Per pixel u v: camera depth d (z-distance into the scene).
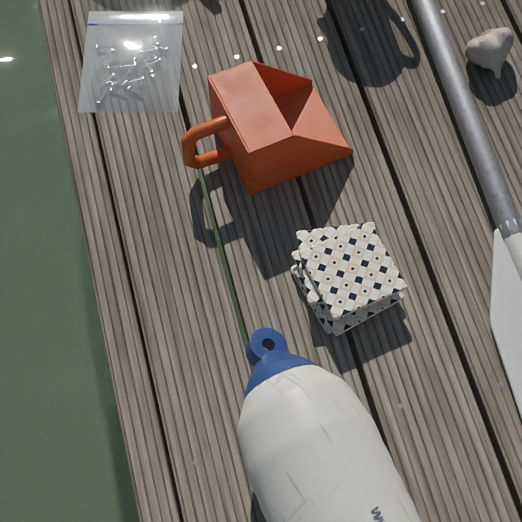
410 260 1.226
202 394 1.148
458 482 1.097
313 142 1.229
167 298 1.206
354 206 1.263
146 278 1.219
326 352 1.172
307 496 0.951
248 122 1.204
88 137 1.317
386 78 1.357
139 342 1.181
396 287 1.161
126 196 1.274
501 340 1.164
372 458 0.977
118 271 1.224
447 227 1.248
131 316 1.196
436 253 1.231
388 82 1.354
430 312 1.193
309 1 1.423
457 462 1.108
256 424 1.003
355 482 0.952
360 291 1.159
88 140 1.315
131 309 1.201
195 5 1.423
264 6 1.420
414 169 1.288
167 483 1.101
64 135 1.321
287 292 1.209
